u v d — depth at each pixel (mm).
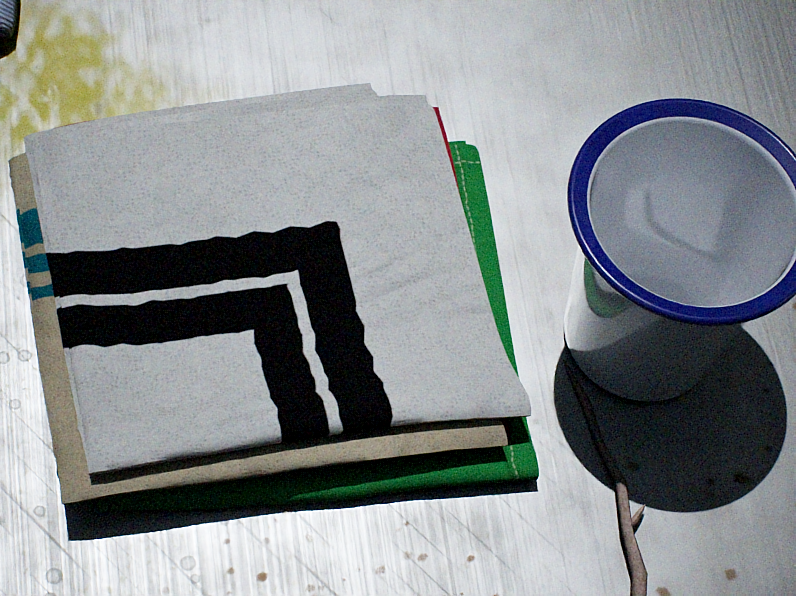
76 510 708
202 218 752
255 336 730
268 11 824
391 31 826
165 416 701
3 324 741
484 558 717
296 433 699
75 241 738
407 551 715
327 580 707
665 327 690
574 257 783
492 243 780
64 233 739
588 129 814
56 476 714
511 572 716
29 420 723
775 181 708
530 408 725
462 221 774
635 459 744
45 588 693
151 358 721
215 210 755
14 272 752
